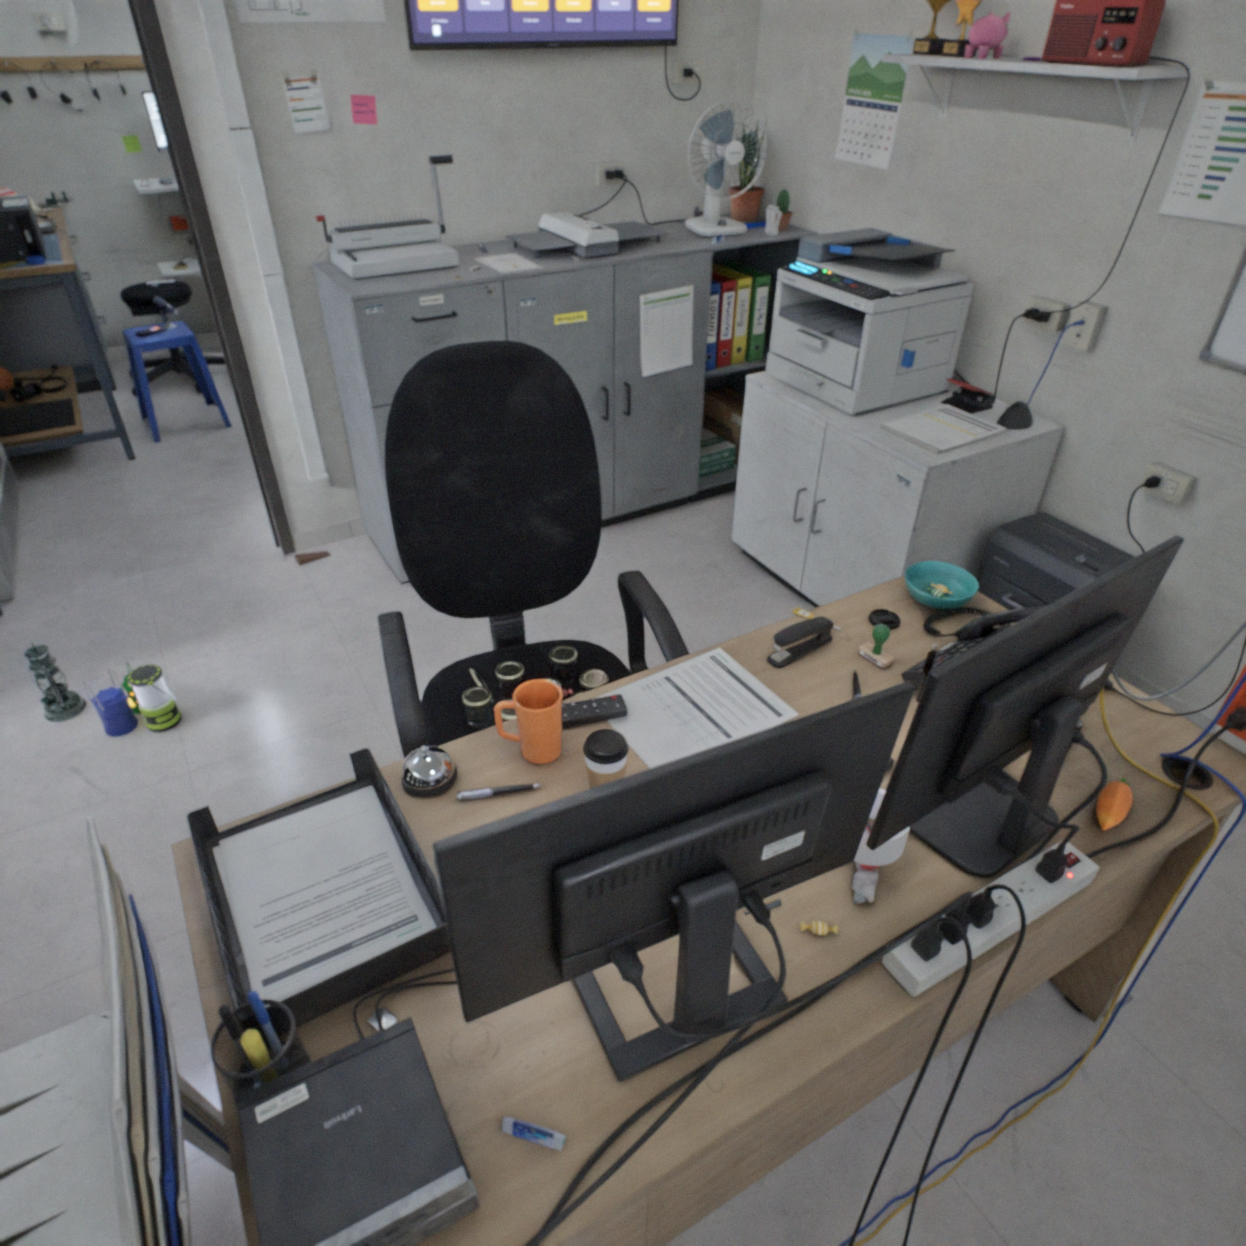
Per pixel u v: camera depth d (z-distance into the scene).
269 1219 0.764
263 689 2.603
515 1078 0.938
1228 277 2.047
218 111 2.444
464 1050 0.963
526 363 1.689
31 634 2.825
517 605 1.925
